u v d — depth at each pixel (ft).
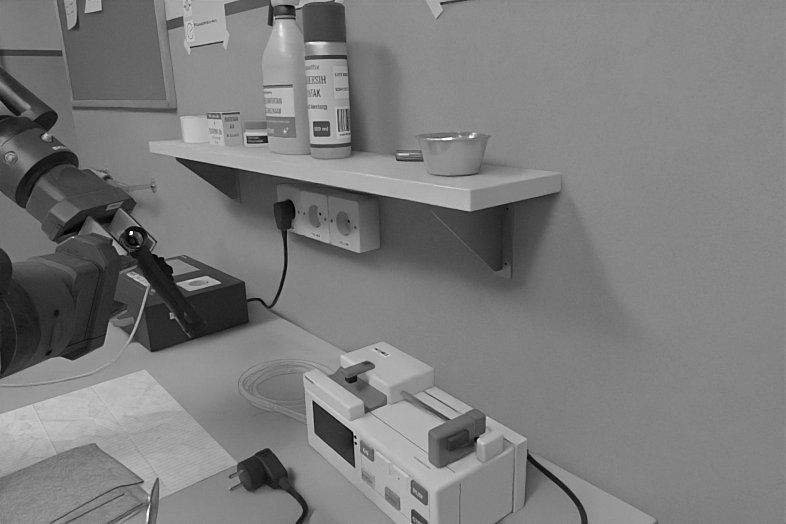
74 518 2.090
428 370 2.402
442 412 2.247
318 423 2.417
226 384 3.110
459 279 2.642
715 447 1.891
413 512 1.937
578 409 2.280
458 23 2.347
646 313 1.980
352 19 2.844
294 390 3.028
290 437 2.619
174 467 2.426
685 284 1.858
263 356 3.426
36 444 2.613
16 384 3.142
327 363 3.317
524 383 2.468
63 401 2.976
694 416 1.924
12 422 2.796
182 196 5.063
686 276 1.851
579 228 2.113
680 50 1.728
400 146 2.765
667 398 1.985
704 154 1.736
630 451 2.139
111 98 5.914
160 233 5.717
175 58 4.576
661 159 1.836
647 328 1.989
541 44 2.079
